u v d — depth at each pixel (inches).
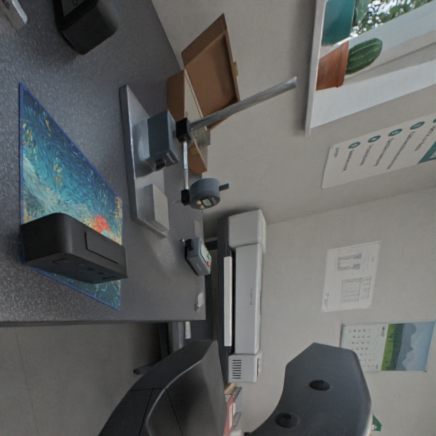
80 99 14.51
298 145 41.63
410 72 32.67
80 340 61.96
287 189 55.52
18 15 10.63
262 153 42.93
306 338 79.26
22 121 11.50
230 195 56.20
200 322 77.91
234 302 67.96
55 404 56.29
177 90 23.47
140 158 19.22
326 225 69.71
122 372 78.73
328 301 74.17
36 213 12.39
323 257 71.92
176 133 18.71
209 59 23.71
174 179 26.21
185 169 19.37
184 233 29.43
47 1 12.33
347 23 24.85
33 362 50.78
